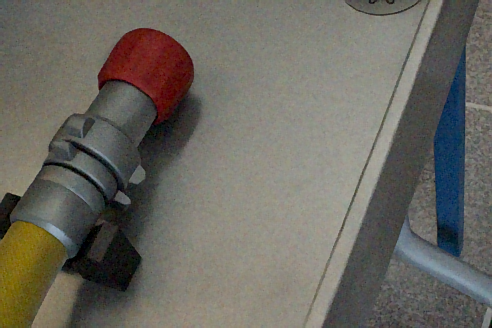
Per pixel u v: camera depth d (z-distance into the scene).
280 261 0.591
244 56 0.698
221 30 0.719
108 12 0.759
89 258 0.564
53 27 0.764
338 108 0.650
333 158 0.627
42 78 0.733
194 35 0.722
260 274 0.589
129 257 0.597
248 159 0.643
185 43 0.719
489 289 1.025
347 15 0.698
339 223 0.598
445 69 0.613
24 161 0.688
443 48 0.588
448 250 1.141
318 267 0.583
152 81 0.626
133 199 0.645
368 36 0.682
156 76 0.628
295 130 0.648
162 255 0.614
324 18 0.702
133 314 0.593
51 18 0.771
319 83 0.667
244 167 0.640
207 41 0.715
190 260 0.607
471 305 1.123
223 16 0.727
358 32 0.686
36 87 0.729
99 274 0.587
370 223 0.500
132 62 0.626
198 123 0.671
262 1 0.727
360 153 0.625
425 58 0.539
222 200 0.628
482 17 1.377
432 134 0.623
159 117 0.645
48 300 0.613
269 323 0.568
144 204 0.641
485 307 1.117
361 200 0.489
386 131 0.511
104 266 0.568
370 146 0.626
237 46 0.705
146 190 0.647
